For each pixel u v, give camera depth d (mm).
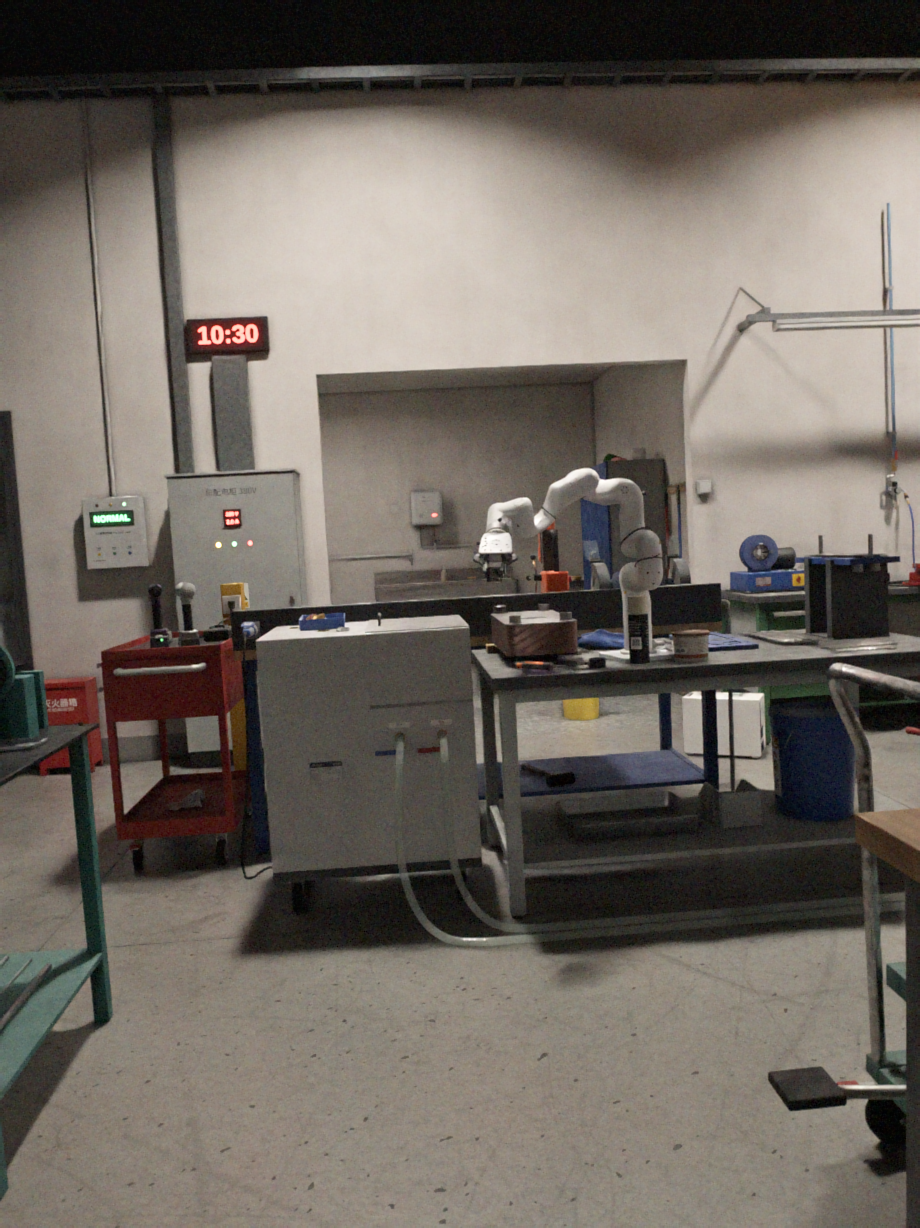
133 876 3531
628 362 5627
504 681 2846
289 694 2964
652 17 5437
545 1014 2334
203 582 5198
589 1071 2071
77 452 5406
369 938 2853
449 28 5363
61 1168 1824
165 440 5435
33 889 3441
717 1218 1597
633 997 2395
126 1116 1990
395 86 5338
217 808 3818
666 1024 2252
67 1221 1673
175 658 3503
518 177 5457
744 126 5524
